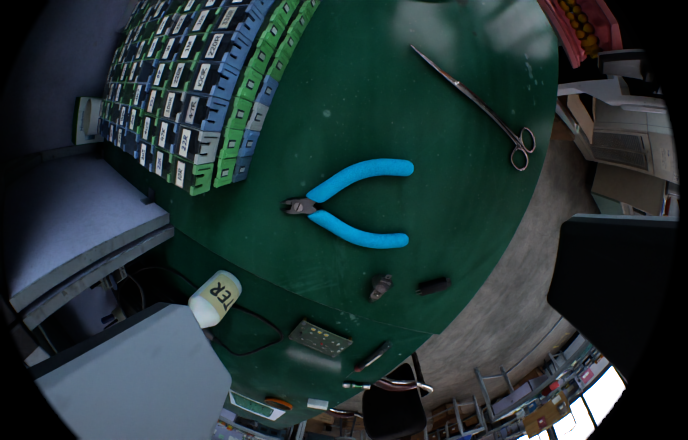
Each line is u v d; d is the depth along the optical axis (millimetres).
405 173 155
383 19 129
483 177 154
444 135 151
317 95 157
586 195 710
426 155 158
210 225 207
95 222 117
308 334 233
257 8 91
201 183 132
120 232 135
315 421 1785
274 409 405
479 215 163
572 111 331
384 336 230
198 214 206
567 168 725
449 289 188
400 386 489
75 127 130
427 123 151
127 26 88
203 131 113
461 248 174
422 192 167
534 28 87
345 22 134
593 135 429
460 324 1142
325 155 170
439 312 198
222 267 234
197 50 109
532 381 580
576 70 102
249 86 127
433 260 181
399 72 142
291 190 182
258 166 180
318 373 278
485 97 134
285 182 181
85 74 115
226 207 197
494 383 1424
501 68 121
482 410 1555
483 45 118
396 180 167
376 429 508
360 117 158
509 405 580
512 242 933
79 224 96
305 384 301
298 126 166
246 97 132
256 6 88
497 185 153
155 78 105
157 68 105
